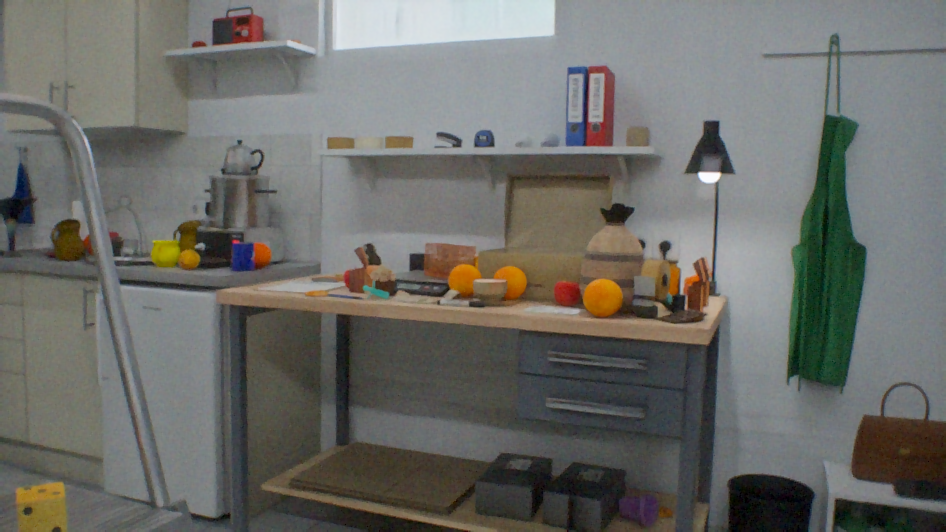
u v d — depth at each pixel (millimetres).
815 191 2378
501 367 2891
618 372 1990
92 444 2972
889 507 2270
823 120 2411
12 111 911
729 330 2567
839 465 2420
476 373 2932
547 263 2325
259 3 3196
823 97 2406
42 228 3778
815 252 2394
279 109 3193
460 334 2947
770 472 2545
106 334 2834
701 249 2584
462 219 2911
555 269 2316
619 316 2048
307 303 2307
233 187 2942
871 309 2394
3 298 3117
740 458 2580
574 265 2291
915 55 2296
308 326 3099
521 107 2792
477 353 2925
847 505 2307
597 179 2531
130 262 2891
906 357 2364
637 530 2347
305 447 3119
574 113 2502
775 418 2528
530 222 2611
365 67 3025
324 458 2956
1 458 3294
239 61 3255
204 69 3234
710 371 2538
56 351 3014
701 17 2531
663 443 2677
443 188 2932
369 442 3136
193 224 3049
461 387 2960
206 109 3339
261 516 2829
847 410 2441
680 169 2592
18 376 3114
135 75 3088
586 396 2027
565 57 2717
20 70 3341
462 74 2870
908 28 2298
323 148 3123
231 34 3079
